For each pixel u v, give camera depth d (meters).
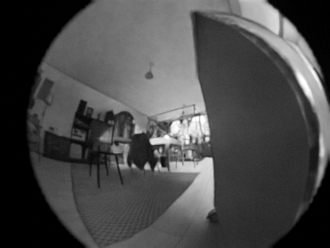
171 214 0.366
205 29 0.152
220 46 0.127
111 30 0.679
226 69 0.142
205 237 0.157
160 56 1.658
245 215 0.072
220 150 0.270
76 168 0.755
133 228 0.193
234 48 0.087
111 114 2.508
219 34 0.105
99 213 0.197
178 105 4.033
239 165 0.138
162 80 2.465
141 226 0.223
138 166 1.354
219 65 0.169
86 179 0.569
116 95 2.767
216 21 0.082
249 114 0.103
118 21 0.556
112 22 0.512
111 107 2.812
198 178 1.103
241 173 0.126
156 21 0.810
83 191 0.319
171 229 0.232
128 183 0.851
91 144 1.616
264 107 0.069
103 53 1.114
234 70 0.115
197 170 1.627
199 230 0.211
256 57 0.055
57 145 0.646
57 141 0.664
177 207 0.448
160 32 1.066
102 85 2.085
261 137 0.079
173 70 2.127
